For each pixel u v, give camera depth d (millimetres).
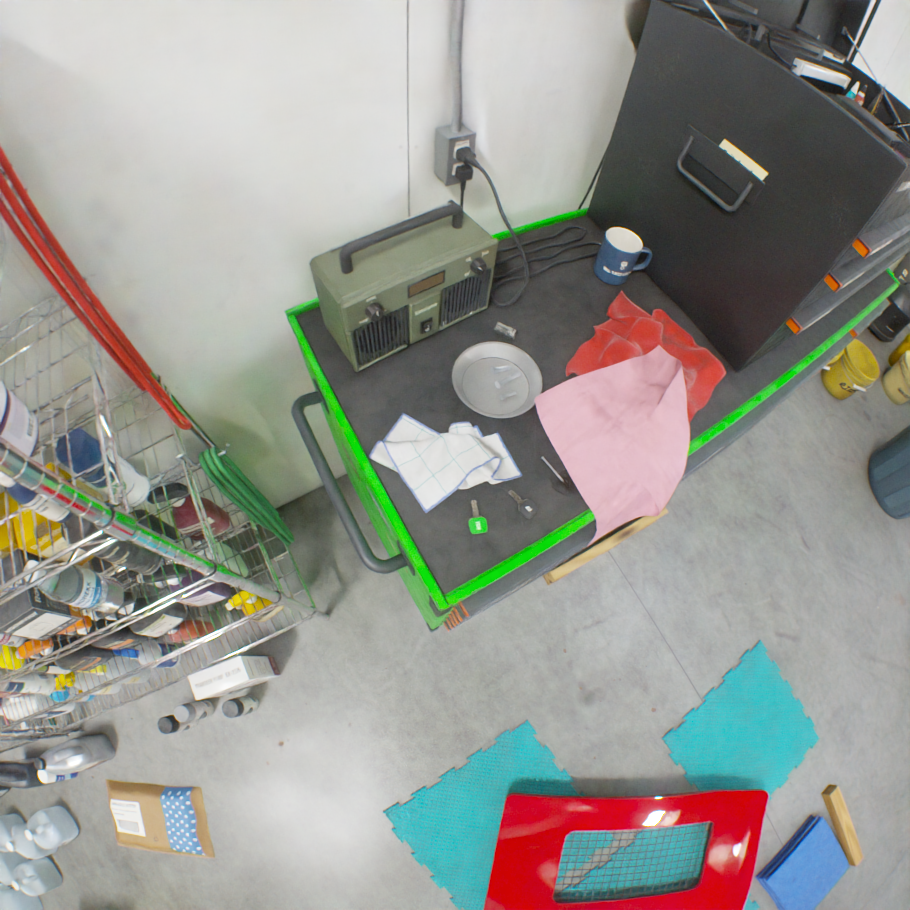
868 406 2146
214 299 825
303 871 1178
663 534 1779
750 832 1171
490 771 1375
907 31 804
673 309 891
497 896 1117
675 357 834
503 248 927
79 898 934
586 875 1192
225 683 1183
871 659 1516
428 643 1574
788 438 2009
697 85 576
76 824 1112
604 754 1409
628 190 852
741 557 1741
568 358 818
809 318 680
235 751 1358
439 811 1306
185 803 1210
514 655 1565
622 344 783
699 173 680
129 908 975
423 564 646
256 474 1461
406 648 1563
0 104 312
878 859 1018
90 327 425
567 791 1343
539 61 700
